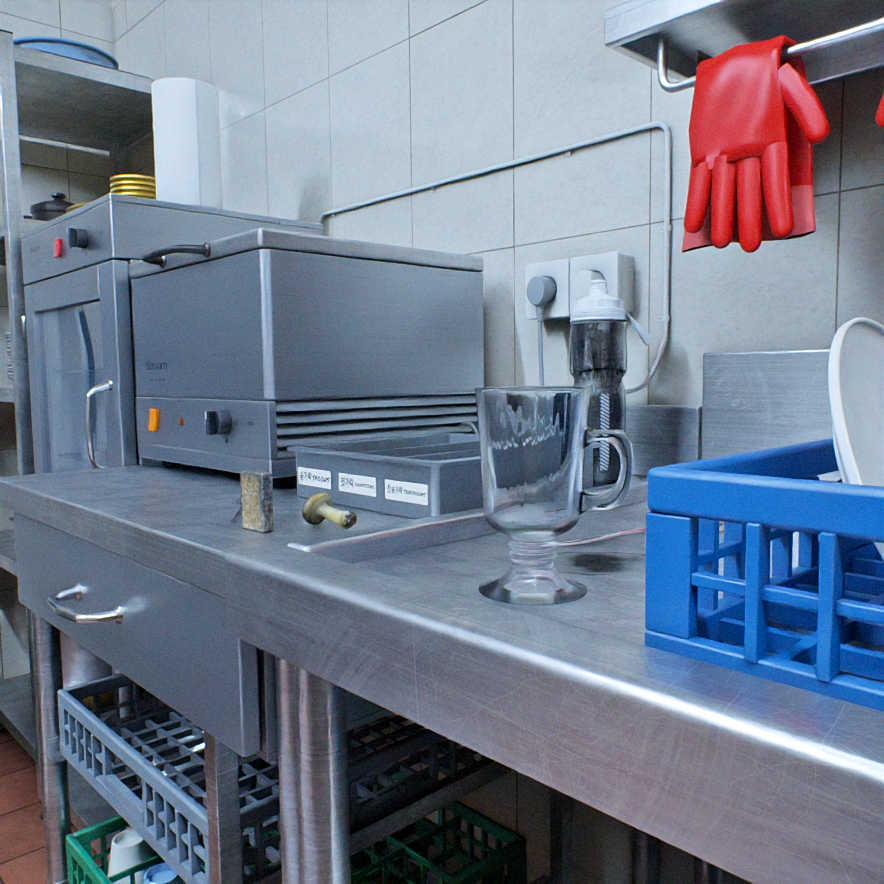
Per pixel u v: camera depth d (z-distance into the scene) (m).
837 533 0.316
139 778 1.087
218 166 1.434
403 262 1.132
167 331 1.185
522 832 1.339
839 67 0.881
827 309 0.921
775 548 0.482
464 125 1.326
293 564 0.527
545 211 1.213
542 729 0.355
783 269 0.955
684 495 0.364
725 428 1.006
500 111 1.266
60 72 1.716
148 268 1.210
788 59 0.698
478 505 0.804
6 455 2.215
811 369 0.923
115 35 2.343
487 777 1.093
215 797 0.780
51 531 1.010
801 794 0.270
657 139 1.066
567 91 1.168
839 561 0.320
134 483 1.091
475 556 0.629
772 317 0.968
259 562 0.538
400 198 1.458
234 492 0.994
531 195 1.231
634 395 1.120
